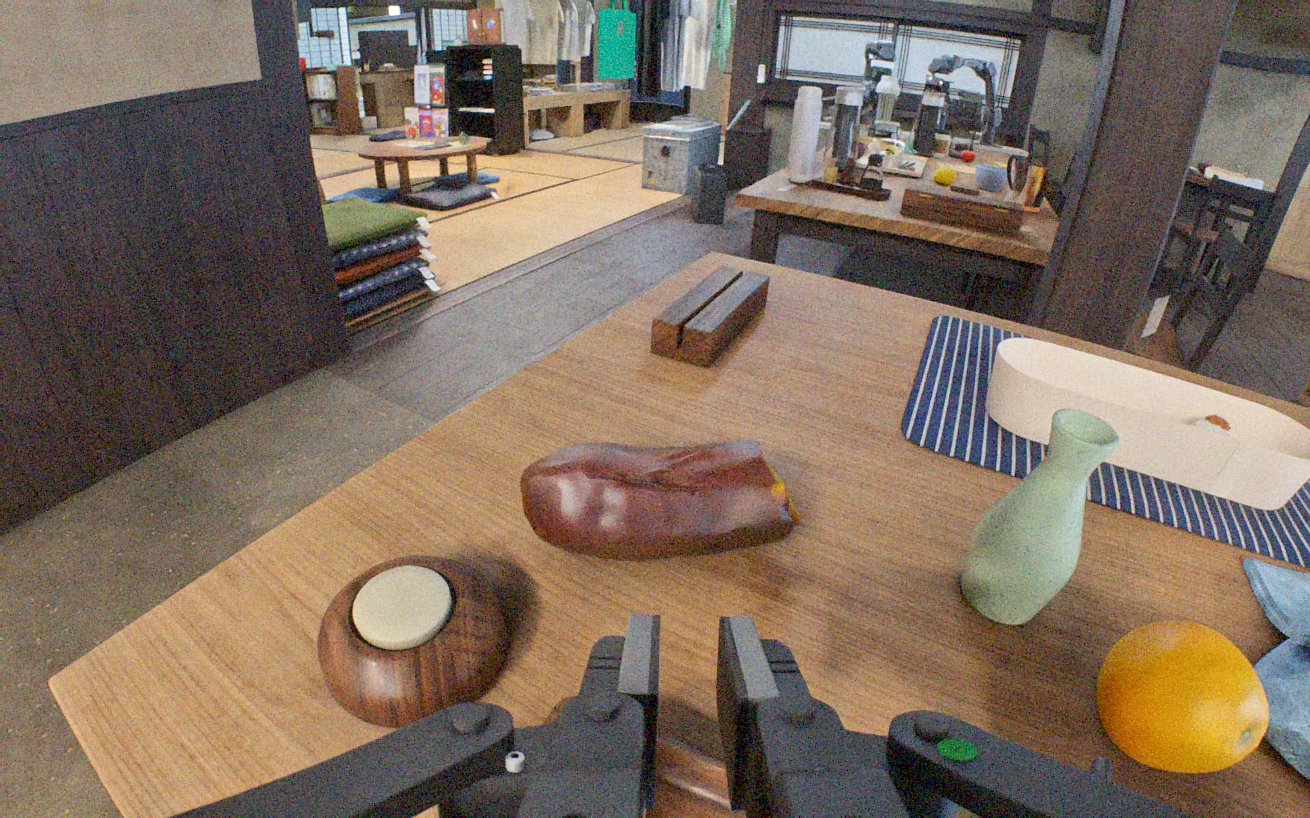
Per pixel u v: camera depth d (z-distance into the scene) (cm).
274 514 130.4
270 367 173.7
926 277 288.1
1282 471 30.5
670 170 420.9
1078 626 26.4
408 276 235.1
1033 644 25.7
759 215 145.0
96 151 114.0
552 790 5.7
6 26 89.5
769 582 29.8
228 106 139.1
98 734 19.4
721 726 11.0
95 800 68.0
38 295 110.9
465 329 219.6
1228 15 48.7
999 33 347.9
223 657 24.1
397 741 7.1
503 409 43.4
